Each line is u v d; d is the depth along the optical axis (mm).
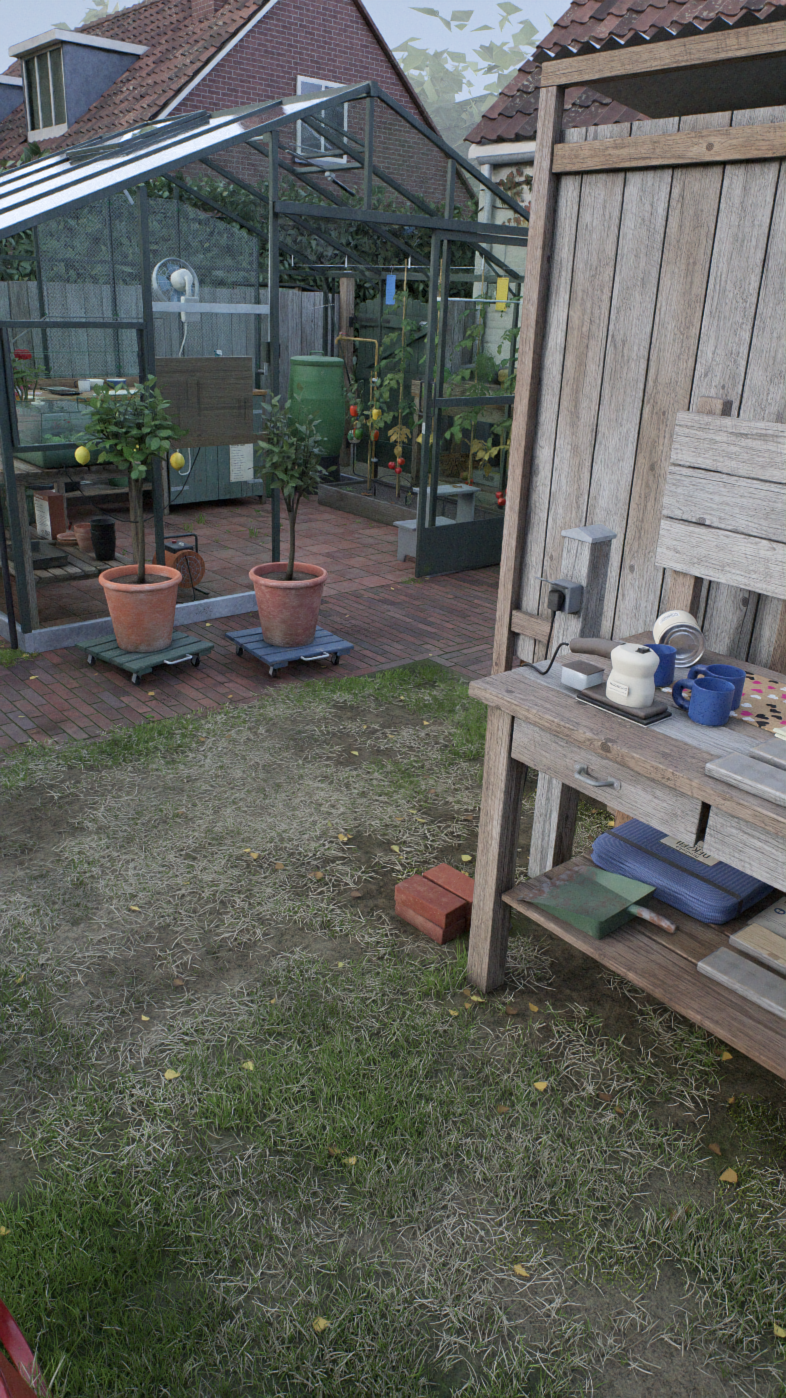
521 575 3204
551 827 2855
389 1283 1714
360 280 11124
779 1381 1578
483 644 4950
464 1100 2130
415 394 7931
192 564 5383
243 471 7655
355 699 4194
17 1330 1576
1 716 3901
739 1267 1771
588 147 2619
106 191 4106
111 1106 2064
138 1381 1538
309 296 8964
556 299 2849
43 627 4914
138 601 4180
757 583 2313
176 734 3778
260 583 4315
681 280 2533
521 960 2590
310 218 10518
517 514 3103
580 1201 1903
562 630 2650
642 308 2639
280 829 3163
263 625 4460
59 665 4443
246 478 7692
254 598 5273
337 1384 1558
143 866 2933
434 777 3536
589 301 2764
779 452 2198
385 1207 1879
